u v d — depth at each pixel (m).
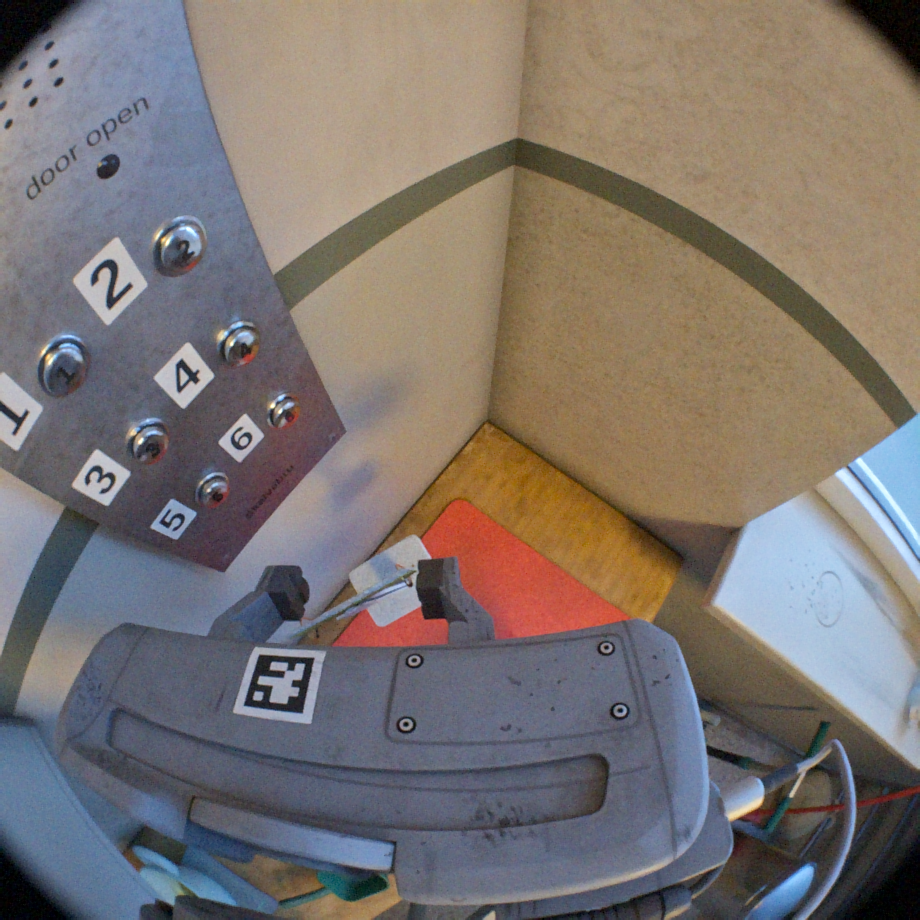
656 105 0.140
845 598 0.325
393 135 0.147
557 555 0.514
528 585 0.495
